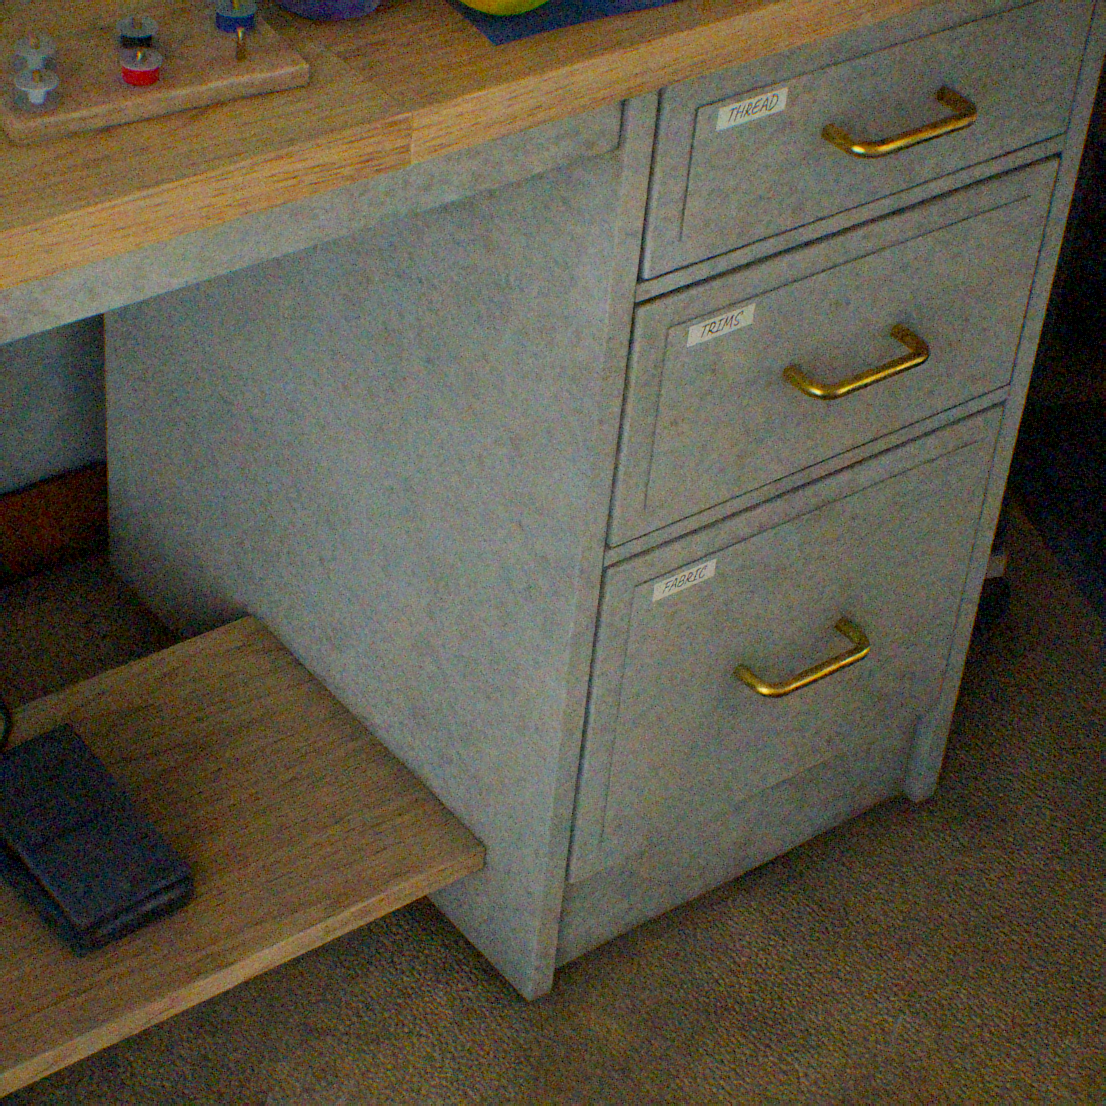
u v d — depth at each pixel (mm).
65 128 1269
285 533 1942
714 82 1483
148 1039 1829
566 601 1671
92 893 1744
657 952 1930
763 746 1881
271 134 1290
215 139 1282
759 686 1794
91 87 1286
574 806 1791
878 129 1591
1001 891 2006
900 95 1587
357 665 1920
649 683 1754
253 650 1995
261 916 1788
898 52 1564
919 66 1583
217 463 1993
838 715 1921
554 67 1364
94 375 2134
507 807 1815
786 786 1968
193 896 1785
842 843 2032
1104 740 2148
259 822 1856
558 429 1615
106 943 1747
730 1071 1849
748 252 1585
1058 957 1958
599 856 1832
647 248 1526
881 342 1709
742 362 1631
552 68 1363
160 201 1249
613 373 1568
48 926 1766
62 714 1924
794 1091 1840
